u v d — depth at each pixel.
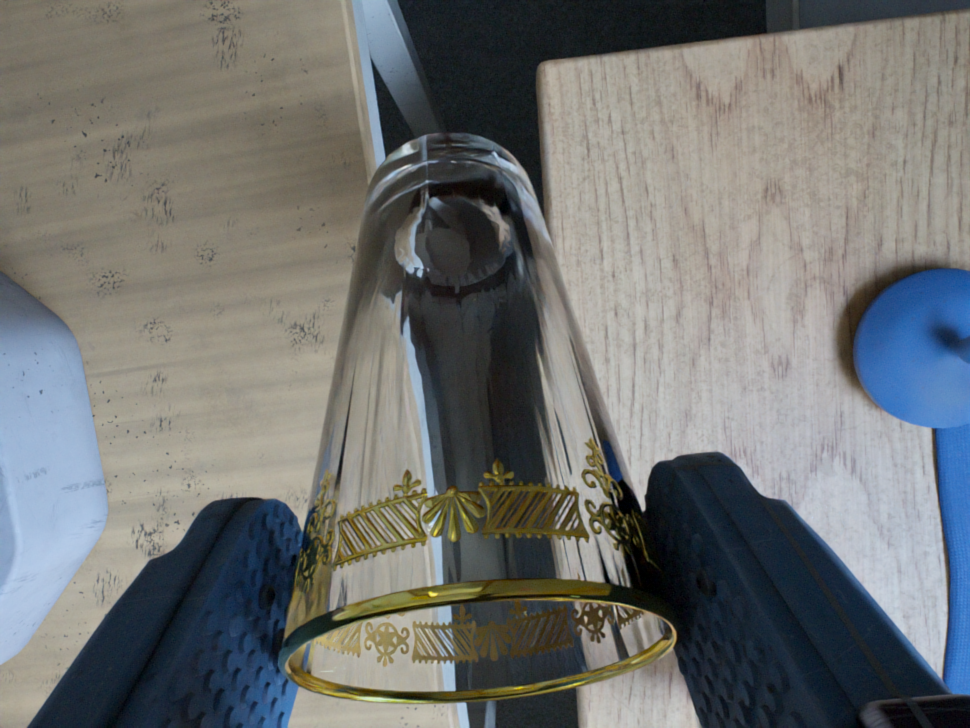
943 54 0.240
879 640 0.054
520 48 0.985
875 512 0.256
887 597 0.259
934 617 0.257
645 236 0.257
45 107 0.240
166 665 0.061
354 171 0.229
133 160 0.238
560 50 0.978
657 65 0.251
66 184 0.242
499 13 0.984
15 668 0.262
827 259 0.250
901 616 0.259
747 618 0.062
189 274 0.239
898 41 0.241
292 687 0.092
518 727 1.079
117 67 0.236
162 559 0.076
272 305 0.237
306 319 0.236
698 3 0.950
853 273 0.250
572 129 0.257
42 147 0.242
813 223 0.250
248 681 0.078
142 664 0.061
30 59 0.239
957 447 0.249
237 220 0.235
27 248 0.246
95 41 0.236
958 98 0.240
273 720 0.084
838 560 0.064
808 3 0.828
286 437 0.240
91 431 0.247
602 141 0.256
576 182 0.259
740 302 0.255
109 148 0.239
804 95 0.246
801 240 0.251
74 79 0.238
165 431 0.246
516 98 0.992
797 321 0.254
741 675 0.066
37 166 0.243
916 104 0.242
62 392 0.234
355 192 0.230
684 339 0.259
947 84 0.240
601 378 0.264
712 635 0.073
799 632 0.056
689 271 0.257
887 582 0.258
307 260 0.234
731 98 0.249
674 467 0.084
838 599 0.059
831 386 0.254
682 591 0.085
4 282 0.241
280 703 0.086
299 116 0.229
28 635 0.255
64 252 0.244
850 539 0.258
